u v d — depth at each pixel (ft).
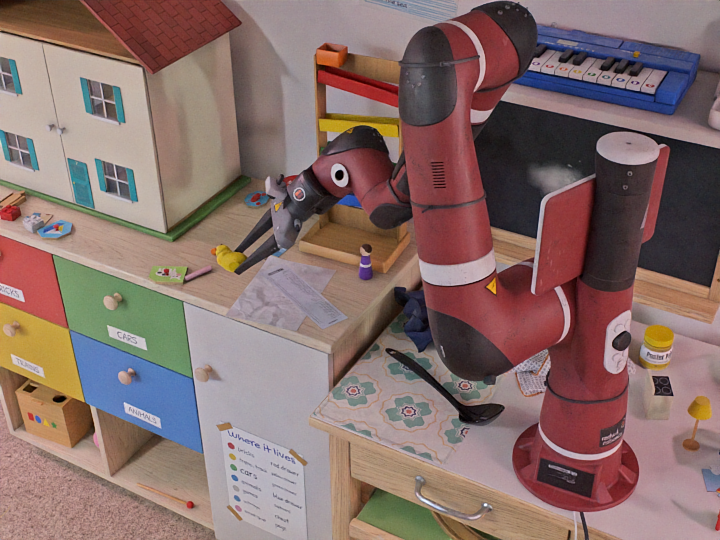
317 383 6.178
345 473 6.070
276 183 5.811
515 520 5.509
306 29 6.747
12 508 8.321
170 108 6.538
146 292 6.587
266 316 6.169
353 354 6.323
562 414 5.056
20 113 7.016
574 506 5.174
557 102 5.205
